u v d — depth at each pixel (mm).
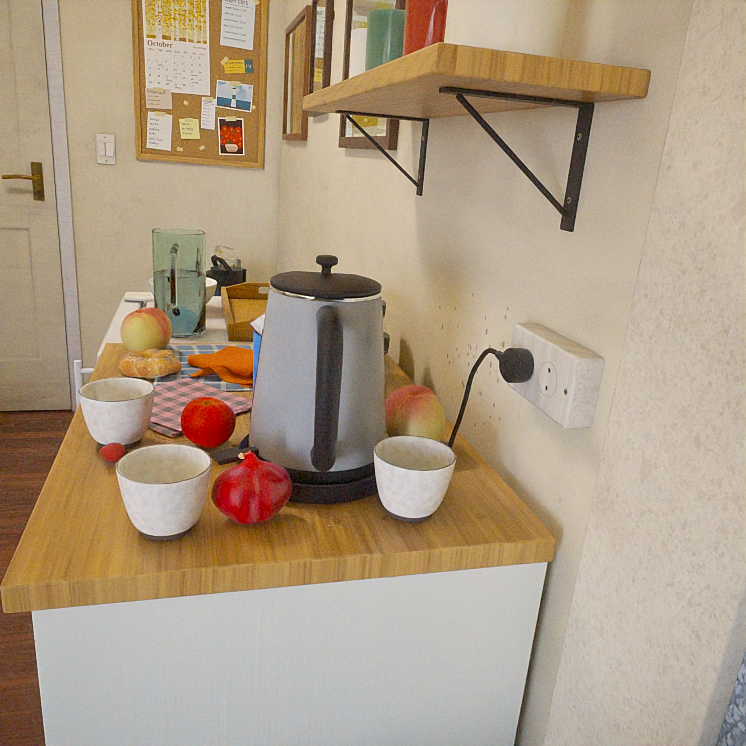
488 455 862
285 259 2750
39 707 1457
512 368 677
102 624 565
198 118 2748
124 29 2588
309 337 654
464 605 661
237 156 2835
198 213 2878
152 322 1082
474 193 896
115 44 2596
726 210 444
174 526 589
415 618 650
